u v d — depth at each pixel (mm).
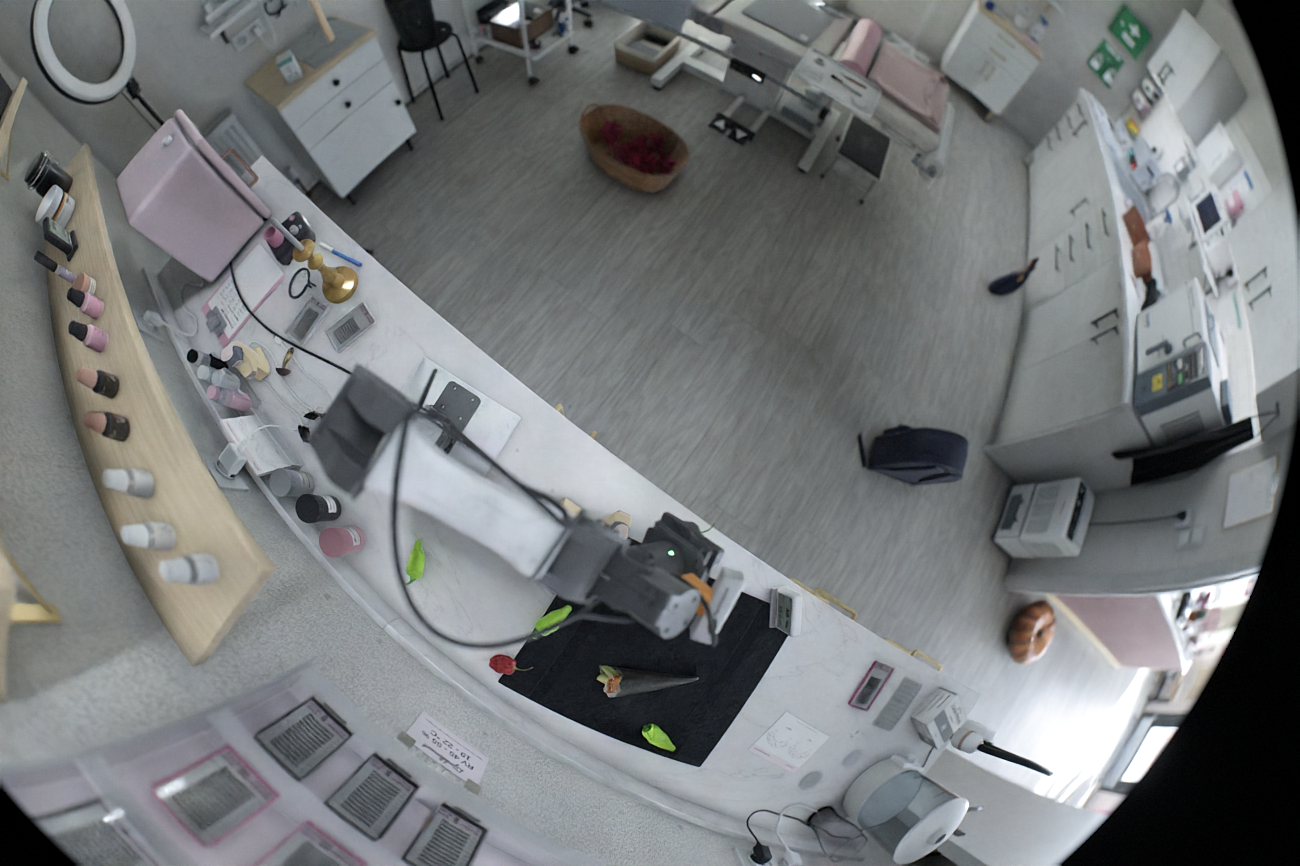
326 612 527
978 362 1648
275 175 1037
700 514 1519
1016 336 1678
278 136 1781
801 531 1465
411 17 1701
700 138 2148
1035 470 1246
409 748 362
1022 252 1865
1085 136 1317
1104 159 1076
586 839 319
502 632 649
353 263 910
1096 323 984
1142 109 952
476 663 626
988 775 437
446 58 2353
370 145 1872
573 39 2492
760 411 1647
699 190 2026
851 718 524
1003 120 2316
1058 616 1040
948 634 1190
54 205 419
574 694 598
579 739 563
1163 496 482
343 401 381
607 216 1986
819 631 611
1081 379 997
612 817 392
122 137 1075
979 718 931
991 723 887
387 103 1792
